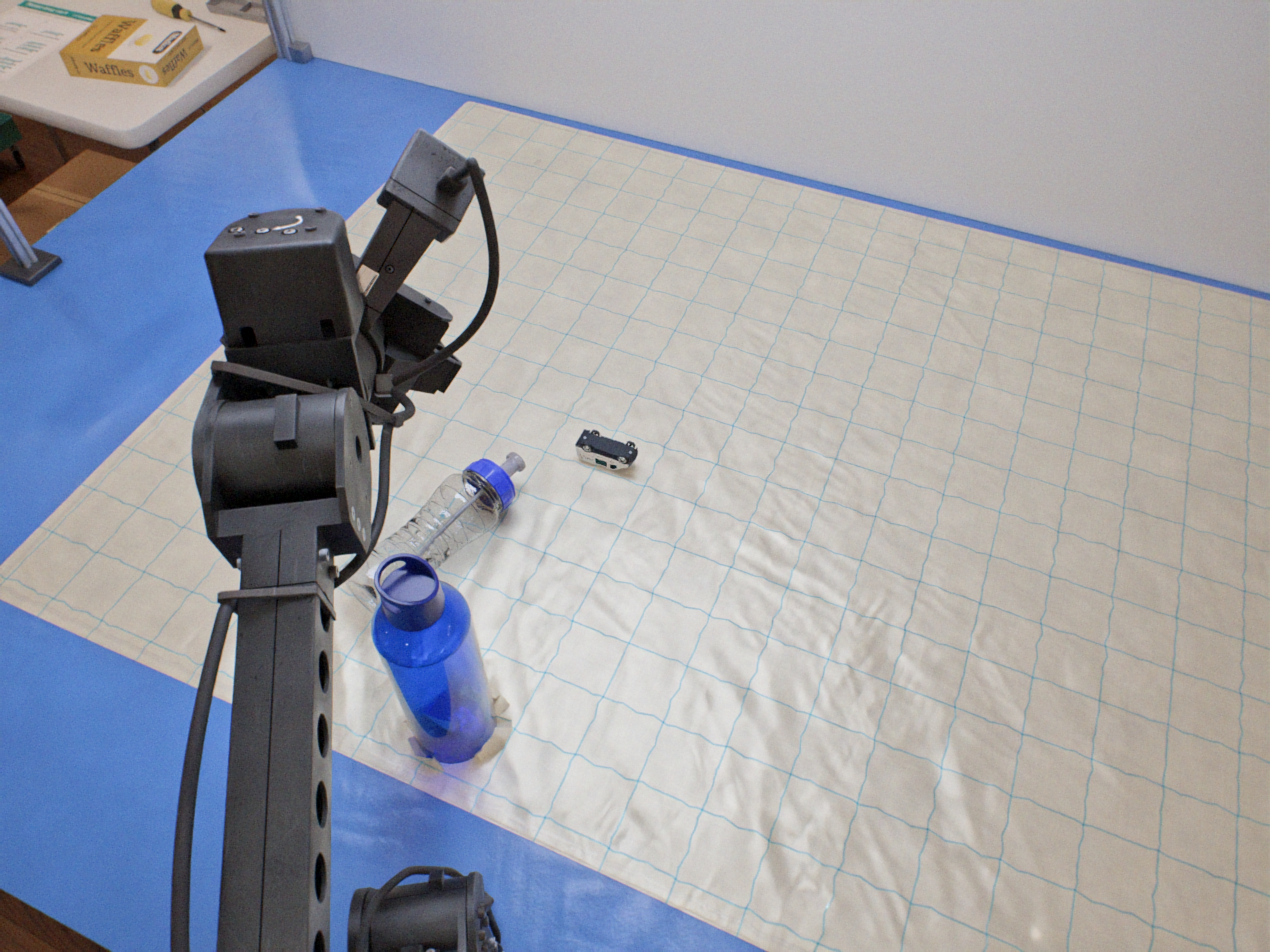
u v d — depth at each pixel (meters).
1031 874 0.829
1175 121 1.202
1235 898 0.817
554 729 0.911
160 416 1.160
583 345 1.242
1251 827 0.855
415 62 1.622
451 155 0.501
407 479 1.101
